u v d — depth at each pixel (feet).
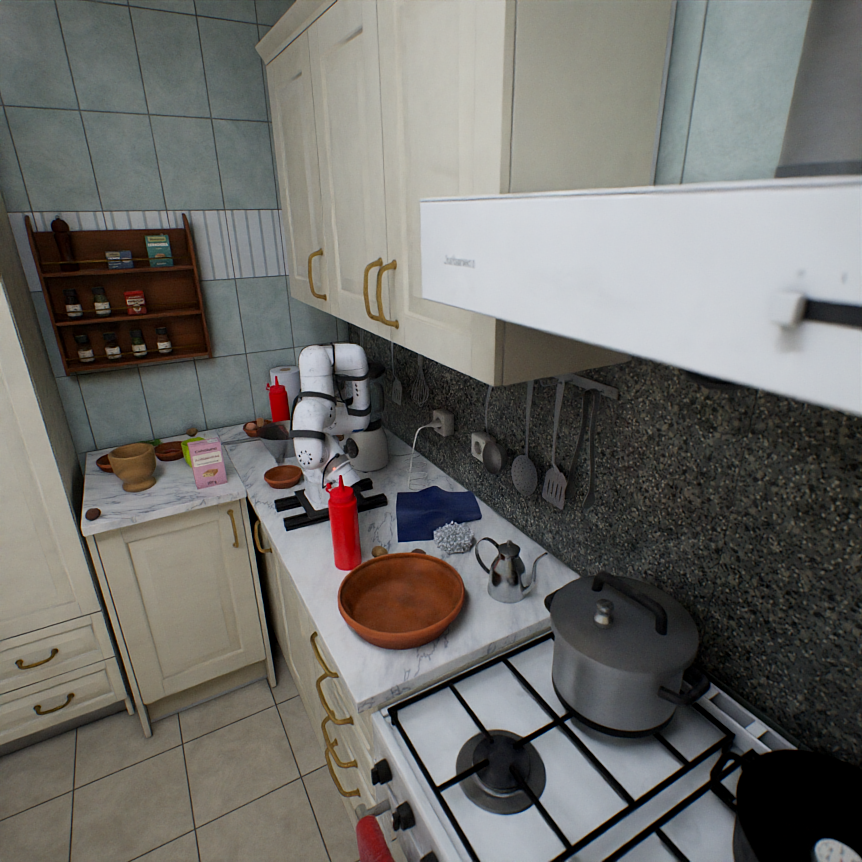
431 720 3.342
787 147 1.758
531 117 2.603
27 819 5.549
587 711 3.056
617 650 2.885
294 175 5.354
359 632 3.685
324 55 4.175
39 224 5.865
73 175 5.872
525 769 2.962
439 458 6.222
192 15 5.931
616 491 3.875
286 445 6.432
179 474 6.198
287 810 5.602
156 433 7.143
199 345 6.806
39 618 5.733
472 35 2.633
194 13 5.931
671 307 1.417
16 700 5.915
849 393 1.098
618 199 1.496
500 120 2.543
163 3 5.777
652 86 2.893
